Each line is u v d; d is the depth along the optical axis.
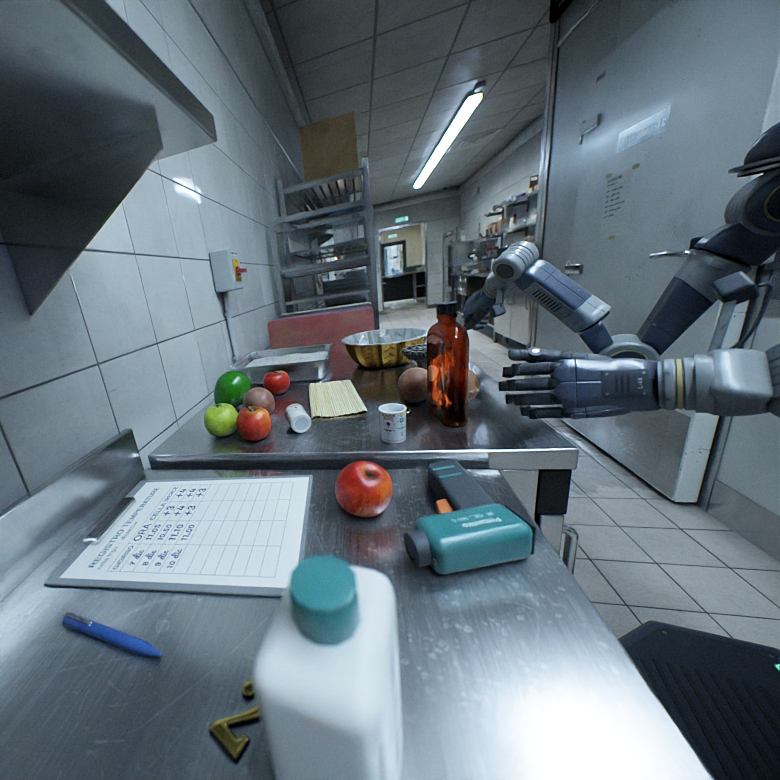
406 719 0.239
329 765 0.145
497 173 5.824
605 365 0.414
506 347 4.278
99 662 0.314
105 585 0.397
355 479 0.420
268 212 1.902
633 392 0.398
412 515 0.433
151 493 0.576
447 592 0.325
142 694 0.282
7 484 0.455
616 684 0.239
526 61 3.048
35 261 0.469
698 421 1.359
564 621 0.284
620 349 0.682
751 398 0.336
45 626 0.361
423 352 0.802
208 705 0.267
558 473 0.497
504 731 0.225
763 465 1.210
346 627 0.155
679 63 1.318
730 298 0.358
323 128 1.987
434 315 7.685
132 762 0.241
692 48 1.265
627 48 1.556
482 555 0.332
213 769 0.230
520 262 0.736
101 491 0.569
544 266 0.733
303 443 0.630
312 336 1.461
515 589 0.318
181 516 0.501
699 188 1.274
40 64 0.256
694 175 1.290
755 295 0.350
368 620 0.165
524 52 2.900
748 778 0.587
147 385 0.758
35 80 0.272
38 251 0.462
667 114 1.382
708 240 0.580
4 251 0.472
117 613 0.362
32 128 0.337
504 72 3.176
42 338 0.519
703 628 1.028
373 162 5.182
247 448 0.647
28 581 0.429
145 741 0.251
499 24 2.486
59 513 0.491
